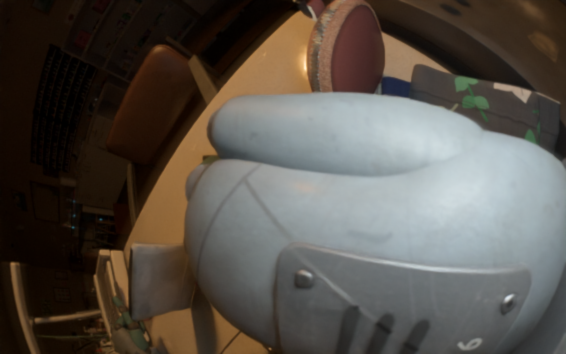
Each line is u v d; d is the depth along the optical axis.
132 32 1.442
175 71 0.560
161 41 1.754
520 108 0.066
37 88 0.878
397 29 0.159
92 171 1.857
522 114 0.066
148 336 0.260
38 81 0.848
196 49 1.136
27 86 0.728
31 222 1.468
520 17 0.060
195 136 0.274
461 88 0.100
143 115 0.593
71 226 2.159
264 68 0.231
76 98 1.391
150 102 0.579
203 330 0.191
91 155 1.726
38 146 1.225
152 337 0.260
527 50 0.063
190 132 0.285
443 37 0.110
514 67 0.061
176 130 1.857
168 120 0.669
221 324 0.179
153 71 0.517
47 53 0.774
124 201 2.496
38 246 1.754
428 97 0.112
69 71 1.152
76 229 2.450
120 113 0.541
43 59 0.768
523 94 0.061
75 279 2.905
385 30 0.177
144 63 0.489
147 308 0.143
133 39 1.509
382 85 0.132
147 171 2.090
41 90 0.941
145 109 0.584
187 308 0.201
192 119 1.723
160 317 0.249
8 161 0.774
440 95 0.109
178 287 0.184
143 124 0.614
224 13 1.100
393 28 0.163
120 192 2.416
